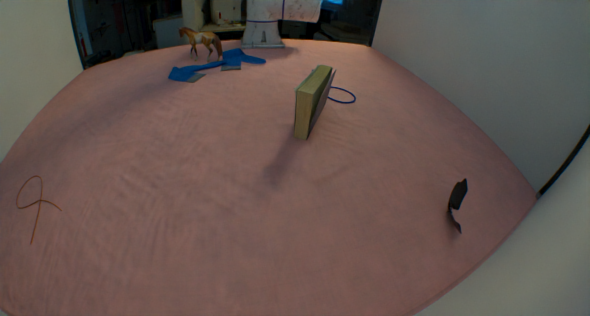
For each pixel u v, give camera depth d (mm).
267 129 456
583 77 159
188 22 1510
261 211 310
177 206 295
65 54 581
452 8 591
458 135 546
